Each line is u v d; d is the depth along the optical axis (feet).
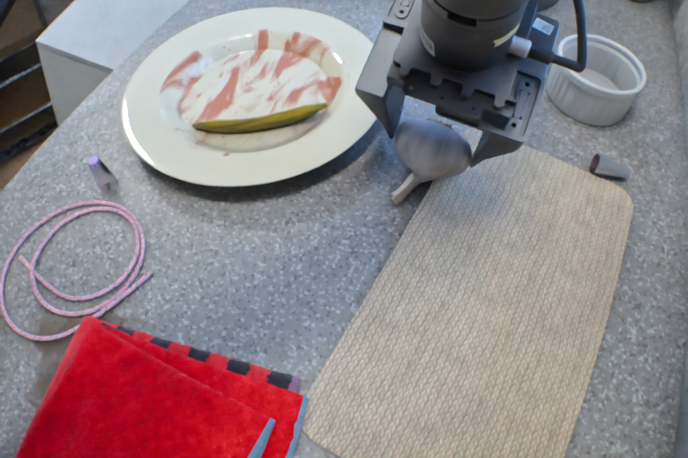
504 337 0.987
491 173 1.229
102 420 0.864
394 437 0.885
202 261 1.123
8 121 4.997
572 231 1.126
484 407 0.909
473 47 0.776
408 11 0.966
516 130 0.895
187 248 1.144
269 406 0.899
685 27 1.516
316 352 0.998
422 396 0.927
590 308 1.014
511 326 1.000
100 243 1.158
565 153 1.281
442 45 0.811
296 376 0.964
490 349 0.974
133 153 1.321
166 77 1.406
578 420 0.894
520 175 1.223
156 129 1.277
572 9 1.695
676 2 1.670
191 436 0.851
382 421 0.903
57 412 0.859
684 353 0.953
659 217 1.157
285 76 1.447
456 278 1.067
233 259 1.124
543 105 1.388
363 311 1.031
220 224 1.179
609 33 1.611
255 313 1.049
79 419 0.862
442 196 1.191
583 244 1.105
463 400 0.919
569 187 1.199
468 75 0.868
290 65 1.477
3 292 1.085
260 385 0.920
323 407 0.921
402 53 0.894
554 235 1.121
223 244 1.148
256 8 1.567
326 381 0.950
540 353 0.964
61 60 2.213
